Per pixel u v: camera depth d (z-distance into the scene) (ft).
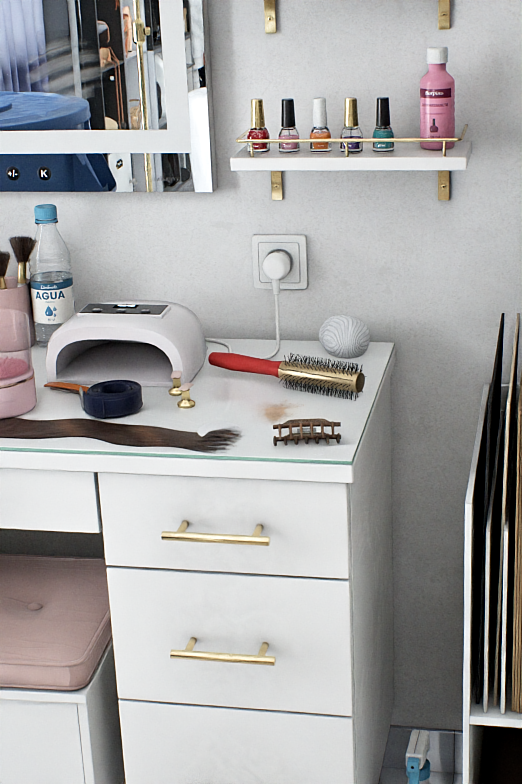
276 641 5.892
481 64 6.375
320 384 6.161
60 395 6.355
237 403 6.161
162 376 6.462
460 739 7.595
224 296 7.017
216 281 6.998
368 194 6.689
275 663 5.931
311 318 6.964
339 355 6.646
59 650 6.210
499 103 6.419
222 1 6.512
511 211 6.580
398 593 7.399
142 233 6.989
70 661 6.148
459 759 7.640
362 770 6.292
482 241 6.657
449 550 7.253
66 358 6.649
